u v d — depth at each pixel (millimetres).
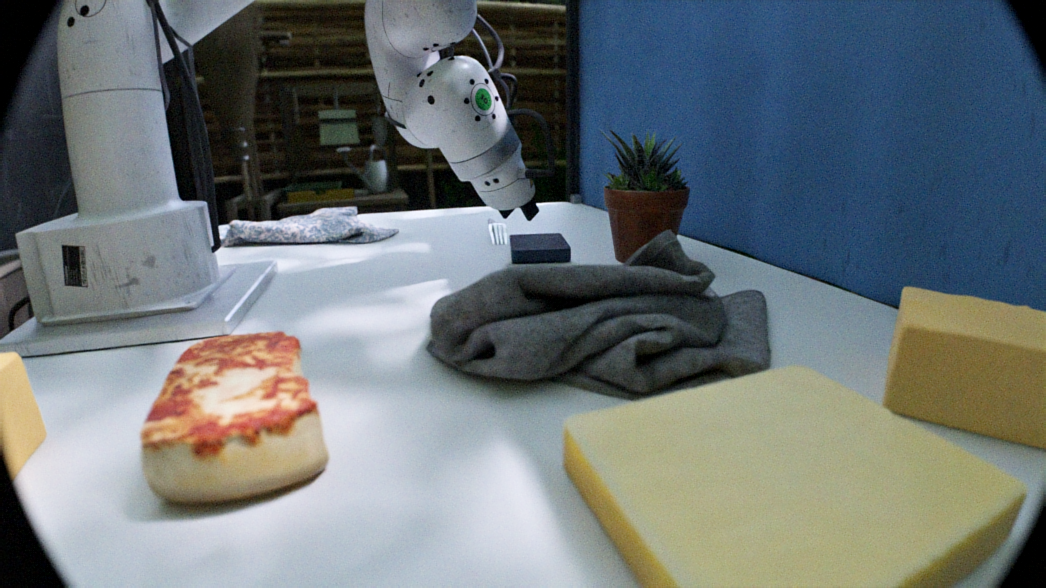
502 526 169
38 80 1288
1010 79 262
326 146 2620
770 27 467
